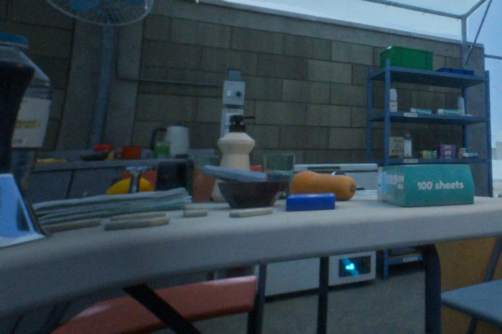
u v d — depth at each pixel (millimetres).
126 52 3263
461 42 4702
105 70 3090
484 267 1436
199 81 3459
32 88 3046
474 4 4558
